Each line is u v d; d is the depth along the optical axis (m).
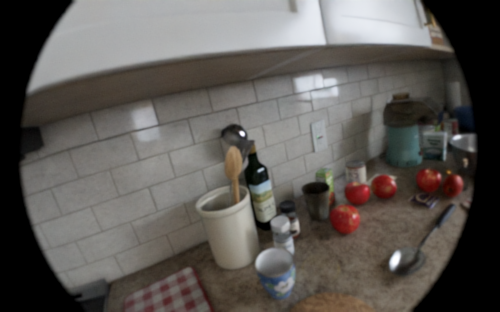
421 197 0.539
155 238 0.546
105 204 0.480
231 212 0.444
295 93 0.701
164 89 0.425
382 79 0.925
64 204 0.435
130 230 0.513
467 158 0.541
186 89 0.510
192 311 0.376
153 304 0.404
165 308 0.391
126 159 0.492
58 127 0.415
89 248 0.469
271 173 0.695
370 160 0.940
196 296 0.413
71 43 0.178
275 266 0.421
